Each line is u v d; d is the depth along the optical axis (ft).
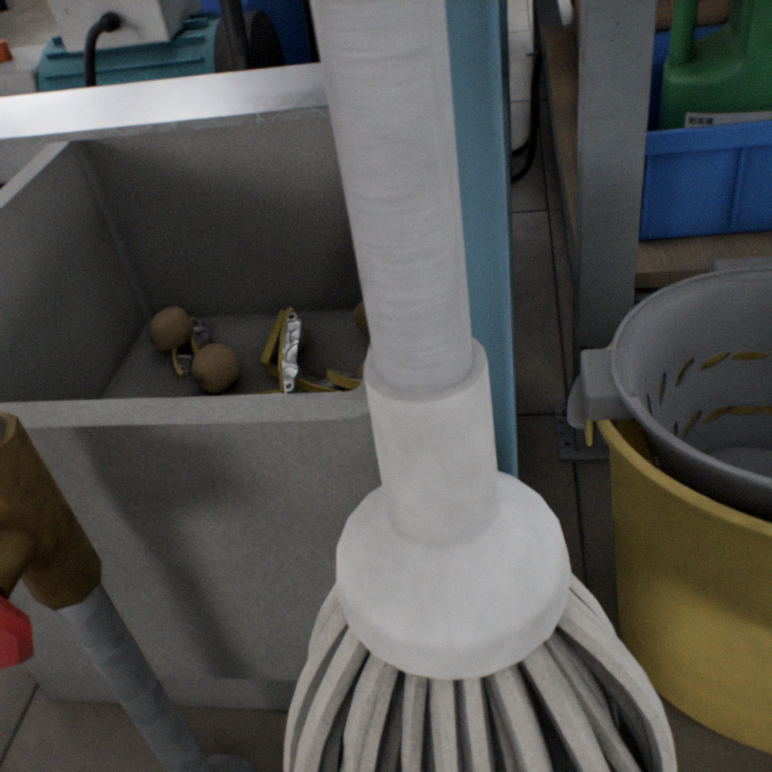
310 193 2.614
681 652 1.841
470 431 0.609
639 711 0.840
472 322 0.775
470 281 0.745
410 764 0.800
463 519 0.660
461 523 0.662
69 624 1.416
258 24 3.485
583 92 1.994
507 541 0.692
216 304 2.958
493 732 0.787
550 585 0.699
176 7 3.412
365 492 1.402
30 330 2.308
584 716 0.801
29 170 2.388
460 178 0.679
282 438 1.333
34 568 1.281
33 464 1.209
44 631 1.847
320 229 2.698
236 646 1.789
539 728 0.764
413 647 0.681
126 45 3.376
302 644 1.750
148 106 0.790
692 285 1.849
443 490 0.635
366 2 0.417
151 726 1.647
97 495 1.493
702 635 1.734
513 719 0.742
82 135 0.766
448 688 0.743
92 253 2.659
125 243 2.829
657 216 2.568
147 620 1.762
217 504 1.468
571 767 0.905
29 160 3.805
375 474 1.379
